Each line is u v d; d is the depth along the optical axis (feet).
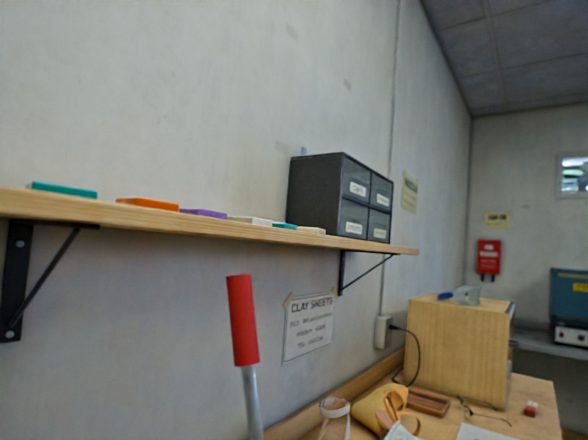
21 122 1.333
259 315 2.563
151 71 1.785
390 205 3.394
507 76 7.744
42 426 1.418
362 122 3.927
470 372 4.000
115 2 1.615
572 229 8.485
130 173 1.714
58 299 1.462
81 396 1.547
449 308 4.208
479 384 3.933
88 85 1.534
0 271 1.293
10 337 1.300
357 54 3.772
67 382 1.498
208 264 2.148
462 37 6.517
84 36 1.510
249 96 2.399
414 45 5.452
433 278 6.927
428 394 3.971
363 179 3.001
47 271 1.113
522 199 9.184
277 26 2.623
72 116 1.485
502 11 5.731
